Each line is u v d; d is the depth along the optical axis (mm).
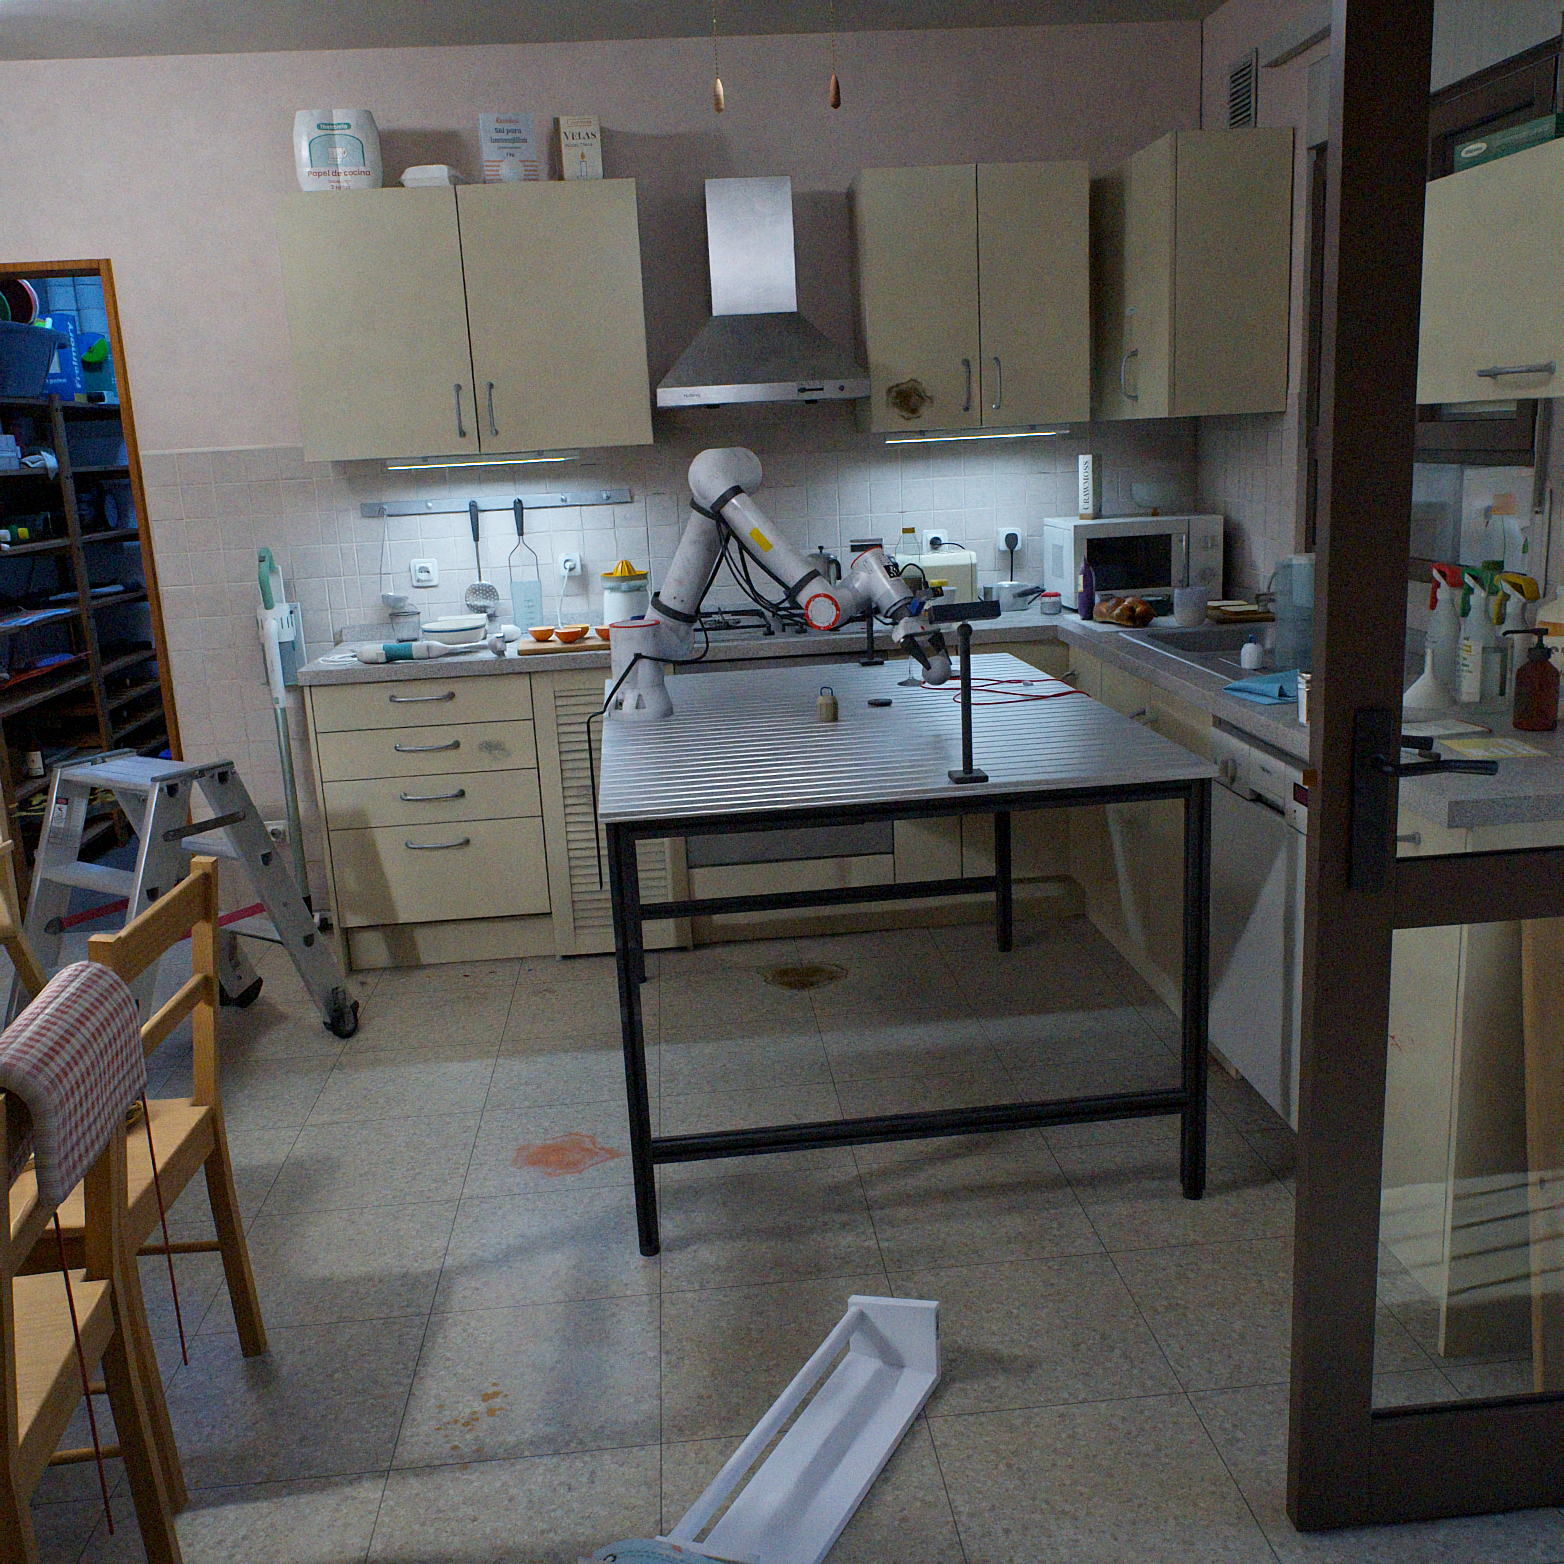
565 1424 2251
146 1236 2095
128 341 4361
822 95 4365
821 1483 2067
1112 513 4703
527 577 4600
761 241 4192
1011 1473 2096
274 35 4060
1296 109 3824
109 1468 2206
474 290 4091
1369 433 1629
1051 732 2958
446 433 4168
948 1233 2729
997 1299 2515
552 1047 3672
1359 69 1544
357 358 4105
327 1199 2975
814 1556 1933
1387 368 1615
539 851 4200
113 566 6455
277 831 4710
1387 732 1701
